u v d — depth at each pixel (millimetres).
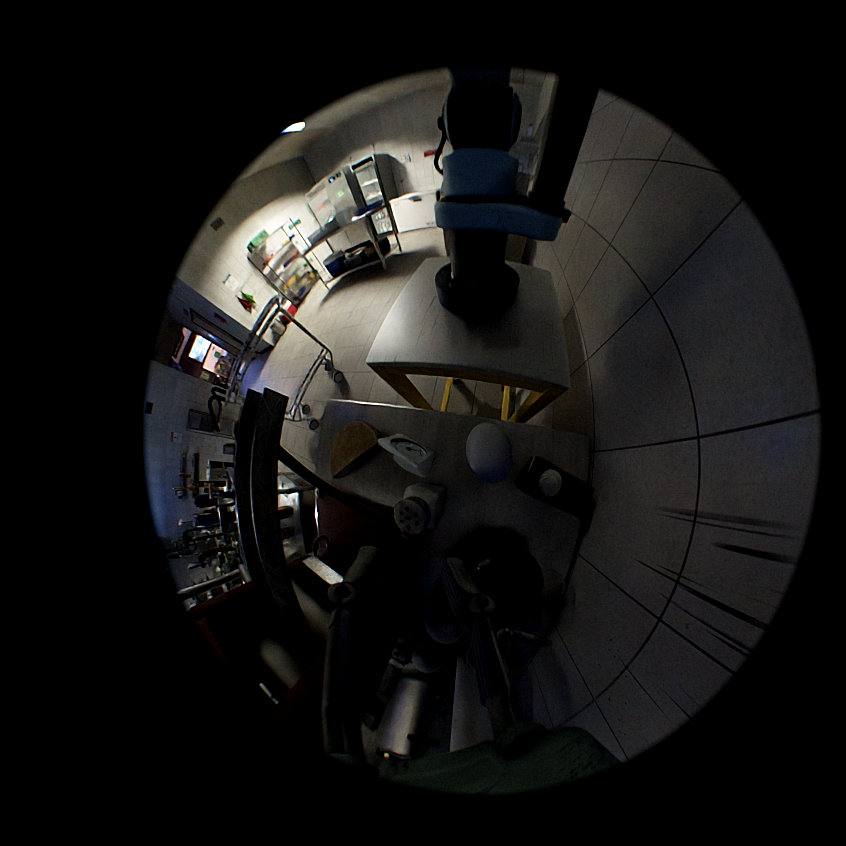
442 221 95
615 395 206
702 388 53
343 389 1070
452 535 226
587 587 160
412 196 902
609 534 167
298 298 1154
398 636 117
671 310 70
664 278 60
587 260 215
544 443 255
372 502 226
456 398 1093
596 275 202
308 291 1424
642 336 131
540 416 587
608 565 142
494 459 186
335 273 1175
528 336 245
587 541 211
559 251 348
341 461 204
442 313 247
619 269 133
